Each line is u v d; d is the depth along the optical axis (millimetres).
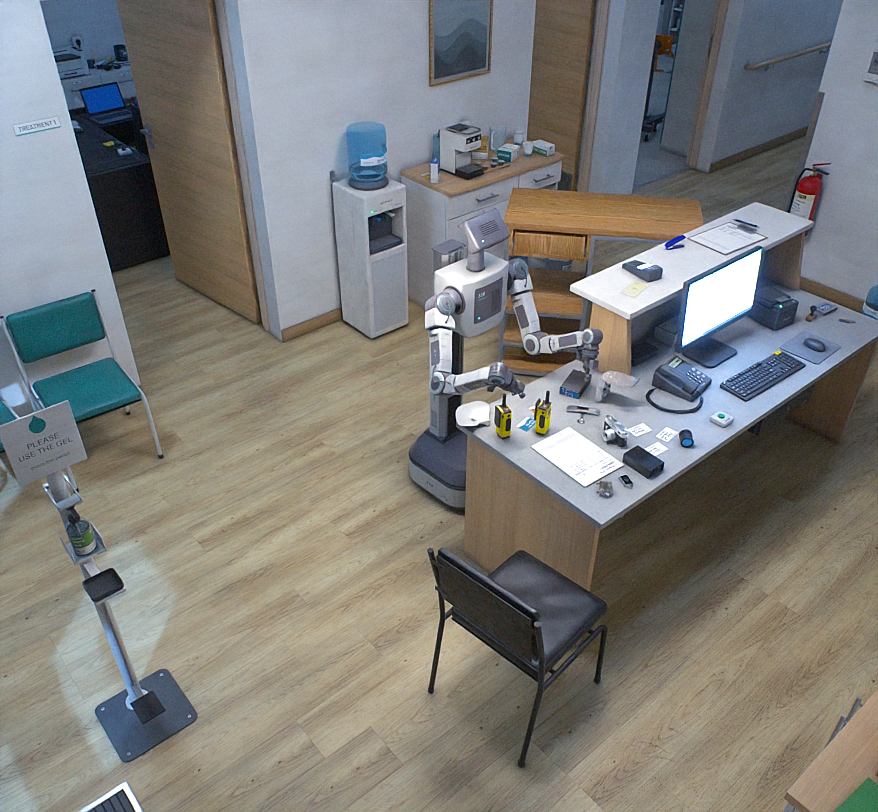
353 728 3079
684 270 3667
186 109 4844
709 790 2882
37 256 4014
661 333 3844
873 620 3471
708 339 3781
